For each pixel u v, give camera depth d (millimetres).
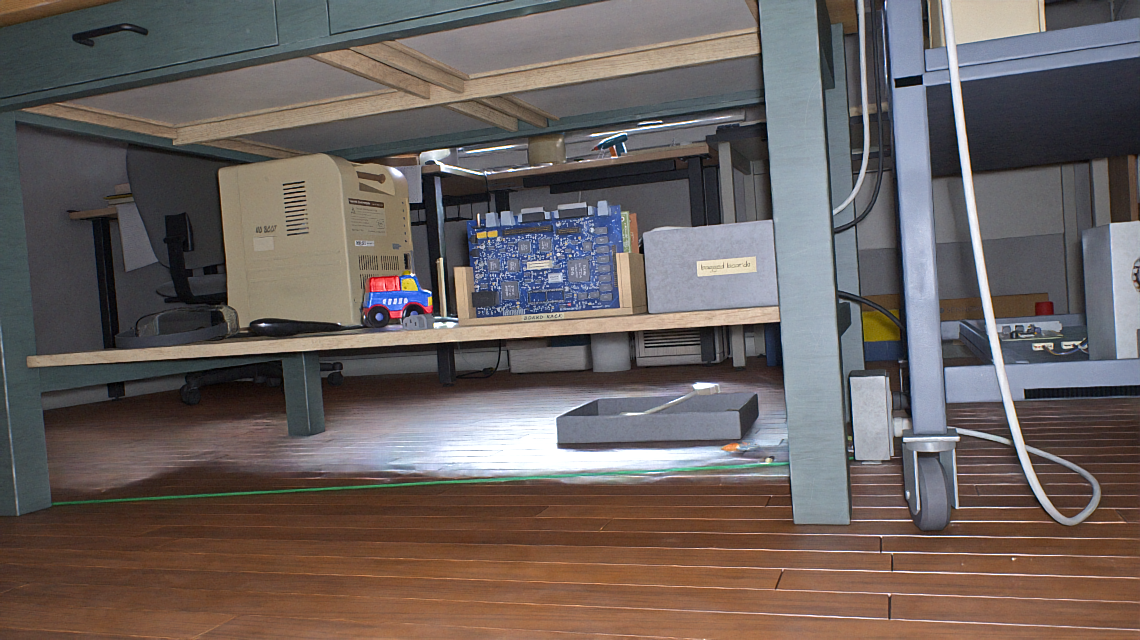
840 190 1662
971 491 1092
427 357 3867
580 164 3172
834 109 1658
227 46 1205
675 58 1402
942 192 3101
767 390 2284
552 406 2286
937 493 906
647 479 1304
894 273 3254
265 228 1781
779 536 959
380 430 2069
